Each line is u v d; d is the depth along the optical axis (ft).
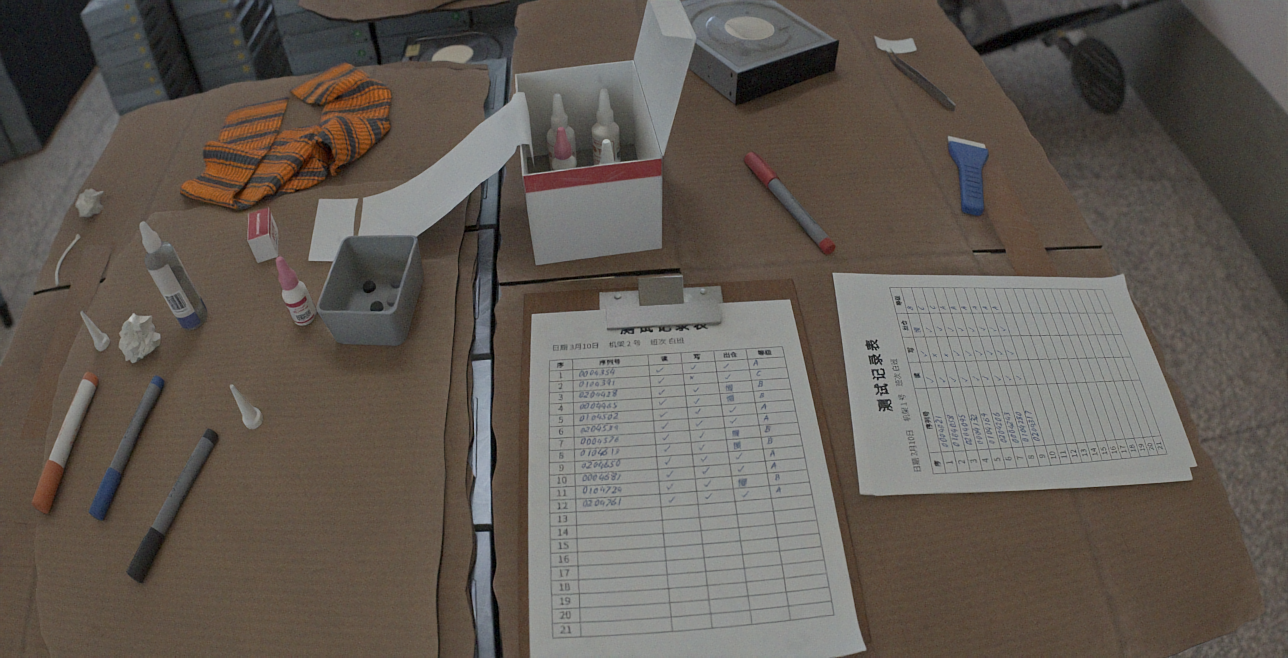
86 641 1.424
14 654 1.372
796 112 2.727
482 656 1.573
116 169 2.566
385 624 1.554
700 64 2.807
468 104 2.718
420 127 2.636
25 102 7.538
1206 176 7.748
